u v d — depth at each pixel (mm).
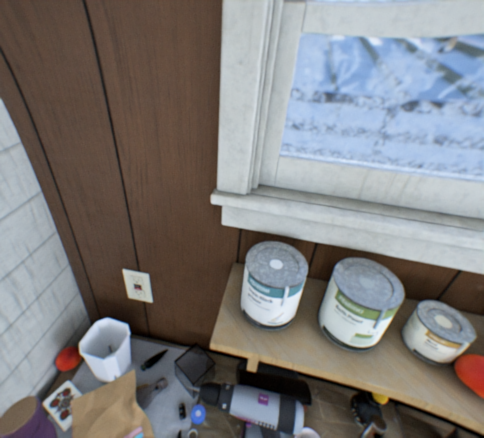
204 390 642
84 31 476
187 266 745
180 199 626
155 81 495
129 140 570
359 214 545
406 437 807
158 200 640
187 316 869
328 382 907
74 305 897
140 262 772
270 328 562
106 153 598
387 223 529
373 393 711
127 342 810
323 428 797
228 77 454
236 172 545
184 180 596
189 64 469
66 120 574
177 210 646
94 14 460
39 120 586
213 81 476
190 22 437
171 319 894
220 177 558
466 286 604
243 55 434
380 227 531
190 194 613
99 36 475
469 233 521
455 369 528
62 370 855
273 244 572
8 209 625
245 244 662
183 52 461
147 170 601
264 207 557
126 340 800
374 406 768
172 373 871
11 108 584
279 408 615
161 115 527
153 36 458
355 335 520
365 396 787
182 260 736
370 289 508
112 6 449
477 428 499
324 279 673
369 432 586
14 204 636
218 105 496
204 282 767
